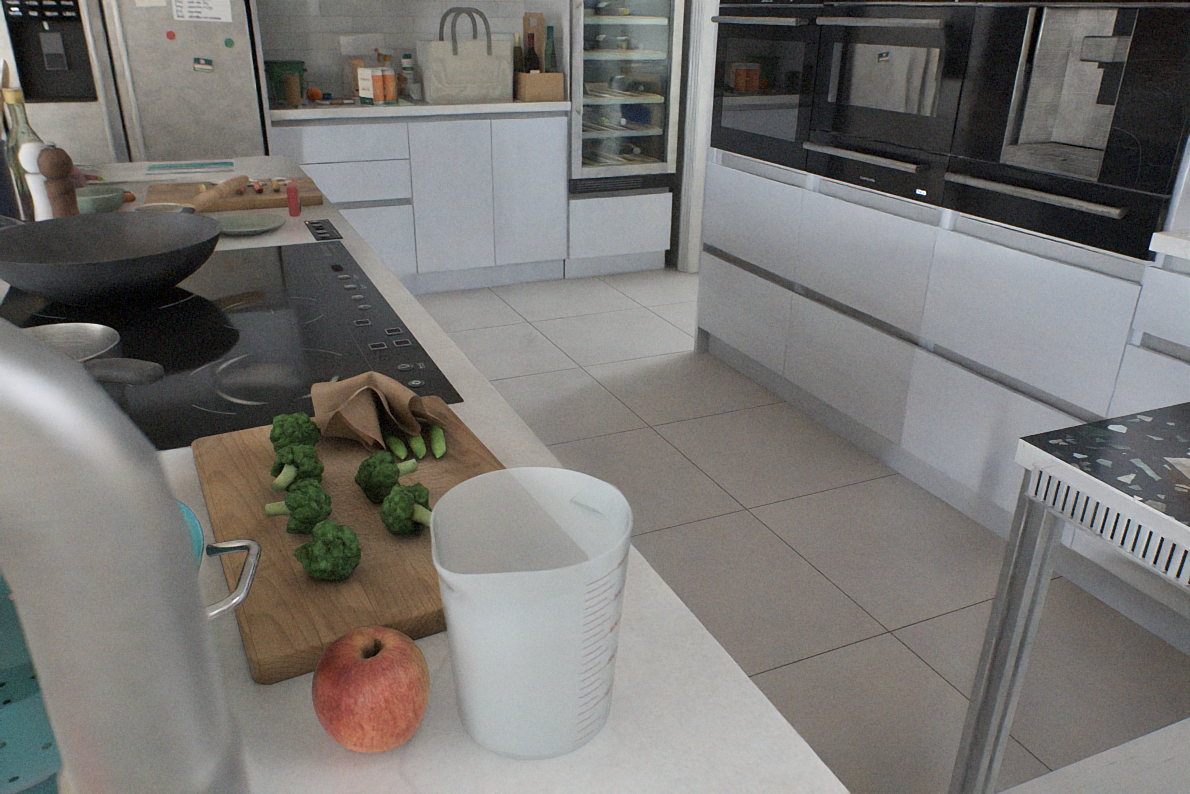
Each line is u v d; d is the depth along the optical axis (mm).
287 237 1690
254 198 1915
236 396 994
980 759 1231
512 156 4329
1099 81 2100
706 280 3567
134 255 1437
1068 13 2112
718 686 583
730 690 580
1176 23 1768
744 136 3175
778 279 3200
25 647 572
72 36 3418
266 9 4187
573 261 4718
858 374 2809
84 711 132
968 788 1262
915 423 2611
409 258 4310
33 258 1355
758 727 551
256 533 705
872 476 2771
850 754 1733
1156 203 1860
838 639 2050
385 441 844
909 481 2745
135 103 3442
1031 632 1155
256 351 1123
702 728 549
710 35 4408
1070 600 2198
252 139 3710
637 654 611
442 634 628
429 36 4527
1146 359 1933
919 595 2209
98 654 129
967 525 2513
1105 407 2040
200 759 145
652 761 525
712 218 3455
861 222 2689
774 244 3111
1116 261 2011
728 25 3160
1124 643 2050
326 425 852
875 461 2864
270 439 809
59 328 993
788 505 2603
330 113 3887
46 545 120
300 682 582
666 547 2392
